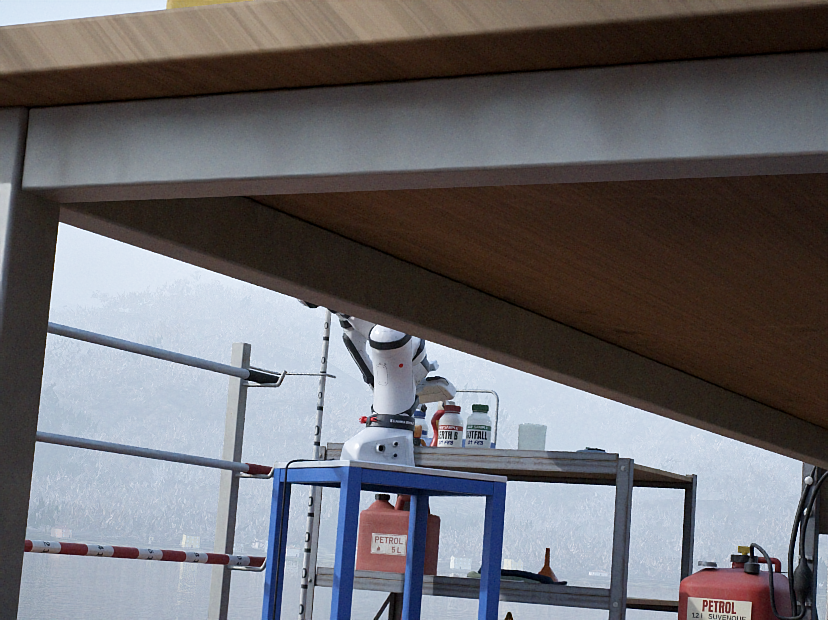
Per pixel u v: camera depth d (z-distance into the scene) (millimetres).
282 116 741
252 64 713
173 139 766
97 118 787
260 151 743
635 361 1506
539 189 904
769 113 641
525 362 1308
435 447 4965
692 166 661
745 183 857
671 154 656
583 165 674
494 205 951
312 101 735
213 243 945
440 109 706
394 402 4608
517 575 4897
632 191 892
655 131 661
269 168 740
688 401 1627
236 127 751
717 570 4597
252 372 4762
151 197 796
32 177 799
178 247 922
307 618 5060
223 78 737
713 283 1142
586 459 4748
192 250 929
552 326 1349
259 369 4948
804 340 1366
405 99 714
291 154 736
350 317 4696
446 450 4947
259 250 985
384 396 4616
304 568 4908
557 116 681
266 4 701
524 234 1026
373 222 1023
